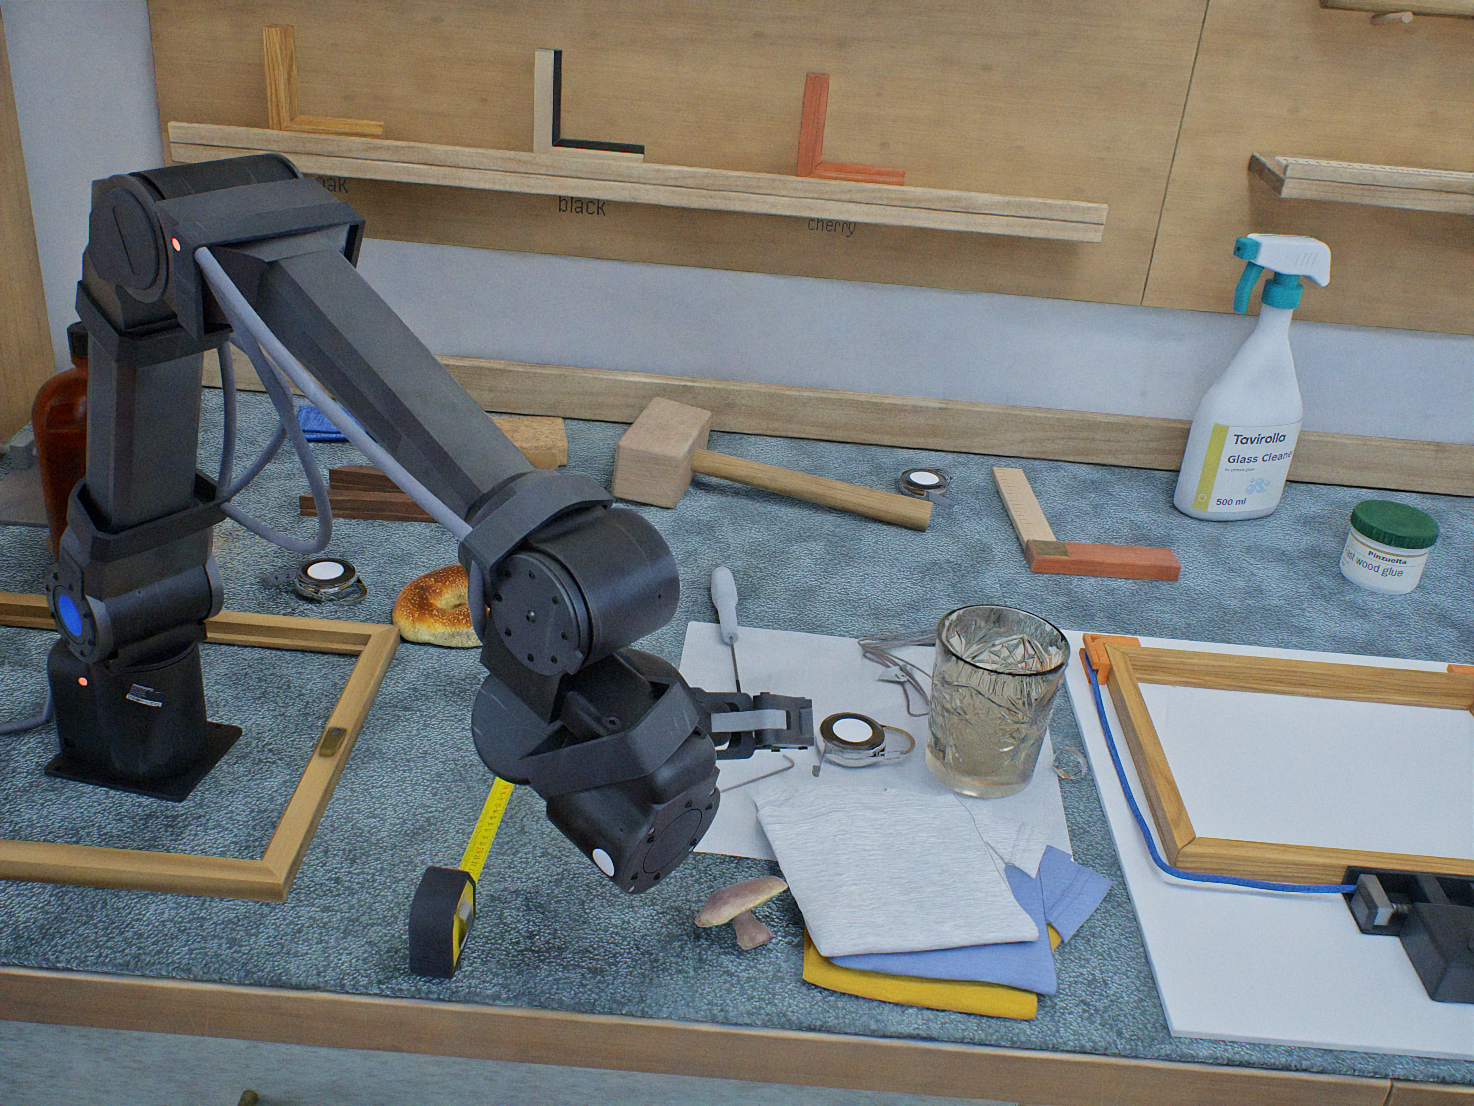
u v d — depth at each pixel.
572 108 1.343
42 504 1.205
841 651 1.110
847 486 1.306
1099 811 0.964
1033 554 1.248
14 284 1.375
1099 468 1.460
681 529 1.270
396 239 1.407
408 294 1.452
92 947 0.786
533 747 0.602
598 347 1.472
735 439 1.450
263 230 0.636
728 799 0.941
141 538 0.816
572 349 1.474
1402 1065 0.788
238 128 1.282
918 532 1.302
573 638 0.557
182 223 0.628
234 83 1.341
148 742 0.892
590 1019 0.780
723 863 0.888
